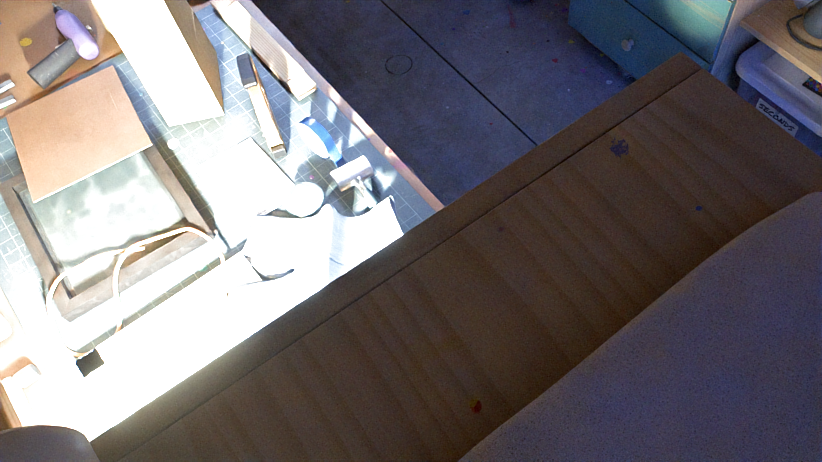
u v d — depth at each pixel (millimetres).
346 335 349
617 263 355
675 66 408
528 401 327
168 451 330
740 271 313
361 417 330
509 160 2204
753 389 289
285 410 335
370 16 2526
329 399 336
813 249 319
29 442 275
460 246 367
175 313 996
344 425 329
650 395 290
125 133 1132
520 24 2452
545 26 2439
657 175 376
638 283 349
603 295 348
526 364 335
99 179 1135
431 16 2502
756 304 304
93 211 1108
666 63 409
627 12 2029
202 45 1149
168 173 1101
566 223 368
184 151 1146
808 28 1753
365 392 336
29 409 957
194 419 336
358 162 1076
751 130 384
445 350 342
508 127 2261
